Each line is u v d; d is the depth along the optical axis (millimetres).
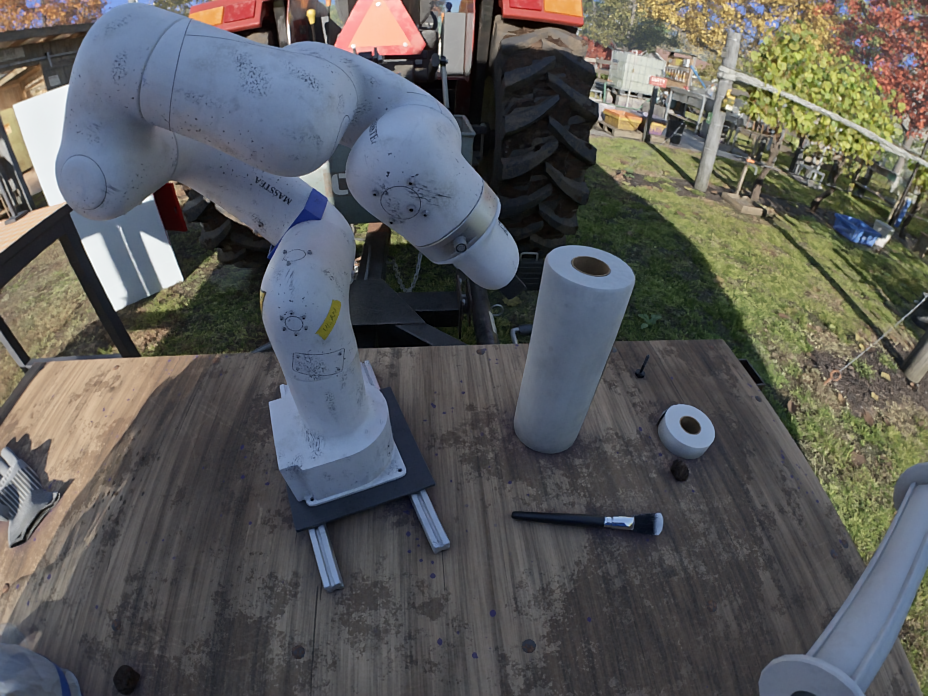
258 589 380
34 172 5453
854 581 369
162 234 1687
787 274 2331
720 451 547
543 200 1525
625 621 374
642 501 488
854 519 977
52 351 1434
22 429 483
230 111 193
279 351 335
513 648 356
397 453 498
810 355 1634
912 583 114
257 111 196
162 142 241
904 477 187
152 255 1701
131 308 1702
